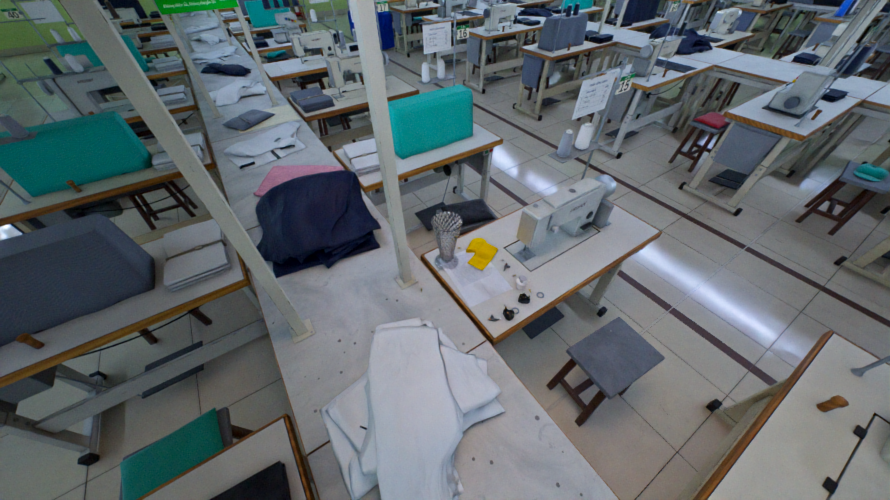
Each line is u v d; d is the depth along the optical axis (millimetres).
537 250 1489
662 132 3925
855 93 2765
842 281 2282
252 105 2753
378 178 1931
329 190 1481
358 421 945
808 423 964
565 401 1735
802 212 2823
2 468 1551
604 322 2073
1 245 1106
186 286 1366
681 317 2092
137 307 1293
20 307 1148
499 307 1270
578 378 1821
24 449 1607
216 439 1199
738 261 2429
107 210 2052
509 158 3538
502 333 1193
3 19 6467
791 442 930
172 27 2151
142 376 1495
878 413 981
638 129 3900
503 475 883
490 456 915
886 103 2609
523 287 1313
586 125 1396
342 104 2743
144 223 2835
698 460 1537
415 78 5429
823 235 2615
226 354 1952
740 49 5784
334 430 965
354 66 2728
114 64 524
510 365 1880
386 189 1011
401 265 1266
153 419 1698
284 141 2216
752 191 3050
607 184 1441
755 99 2702
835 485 853
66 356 1167
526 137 3880
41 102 4884
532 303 1281
